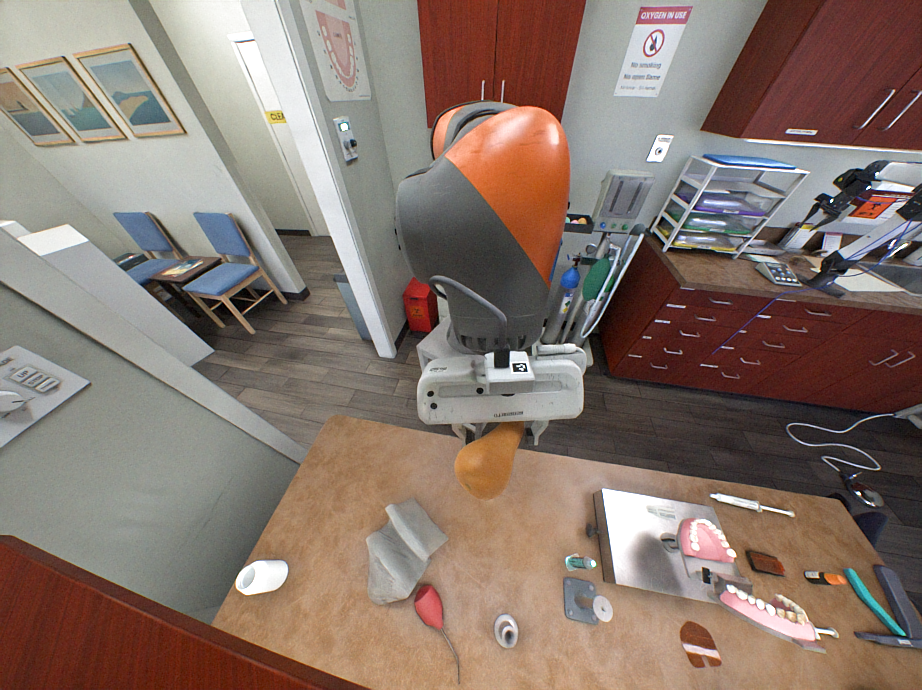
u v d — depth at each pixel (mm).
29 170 1808
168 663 132
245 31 2120
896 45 648
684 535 373
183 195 1859
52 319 395
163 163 1685
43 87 1410
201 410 657
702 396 1690
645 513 468
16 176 1757
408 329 2213
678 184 1218
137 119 1473
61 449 421
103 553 488
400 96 1208
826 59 697
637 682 355
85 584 156
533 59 854
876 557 440
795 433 1486
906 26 622
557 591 431
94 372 452
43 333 388
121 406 497
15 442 372
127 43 1187
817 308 1066
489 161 163
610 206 1114
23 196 1803
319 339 2150
